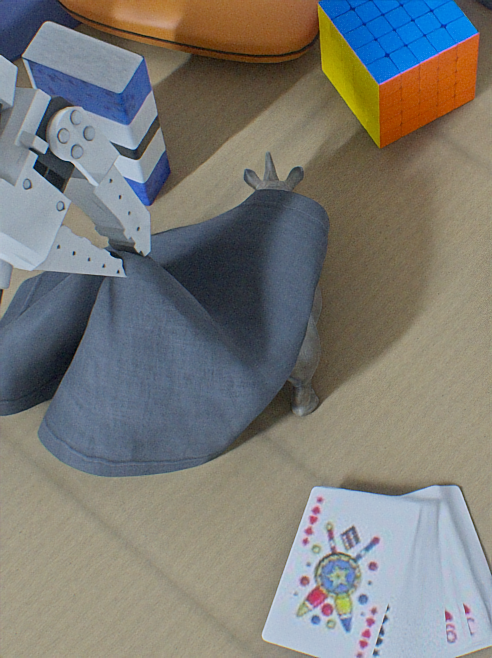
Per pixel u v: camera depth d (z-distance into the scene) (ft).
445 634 2.460
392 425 2.651
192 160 2.892
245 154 2.897
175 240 2.717
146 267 2.365
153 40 2.953
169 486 2.604
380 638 2.439
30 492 2.601
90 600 2.517
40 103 2.170
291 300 2.518
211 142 2.910
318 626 2.447
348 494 2.546
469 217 2.834
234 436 2.546
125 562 2.546
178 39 2.930
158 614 2.506
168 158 2.895
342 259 2.796
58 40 2.582
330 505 2.537
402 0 2.803
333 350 2.715
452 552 2.523
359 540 2.510
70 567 2.542
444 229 2.823
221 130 2.922
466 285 2.771
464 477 2.608
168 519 2.578
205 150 2.902
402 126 2.877
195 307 2.421
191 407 2.464
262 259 2.580
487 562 2.542
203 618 2.503
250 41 2.903
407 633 2.448
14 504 2.592
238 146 2.905
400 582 2.479
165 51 3.016
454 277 2.778
